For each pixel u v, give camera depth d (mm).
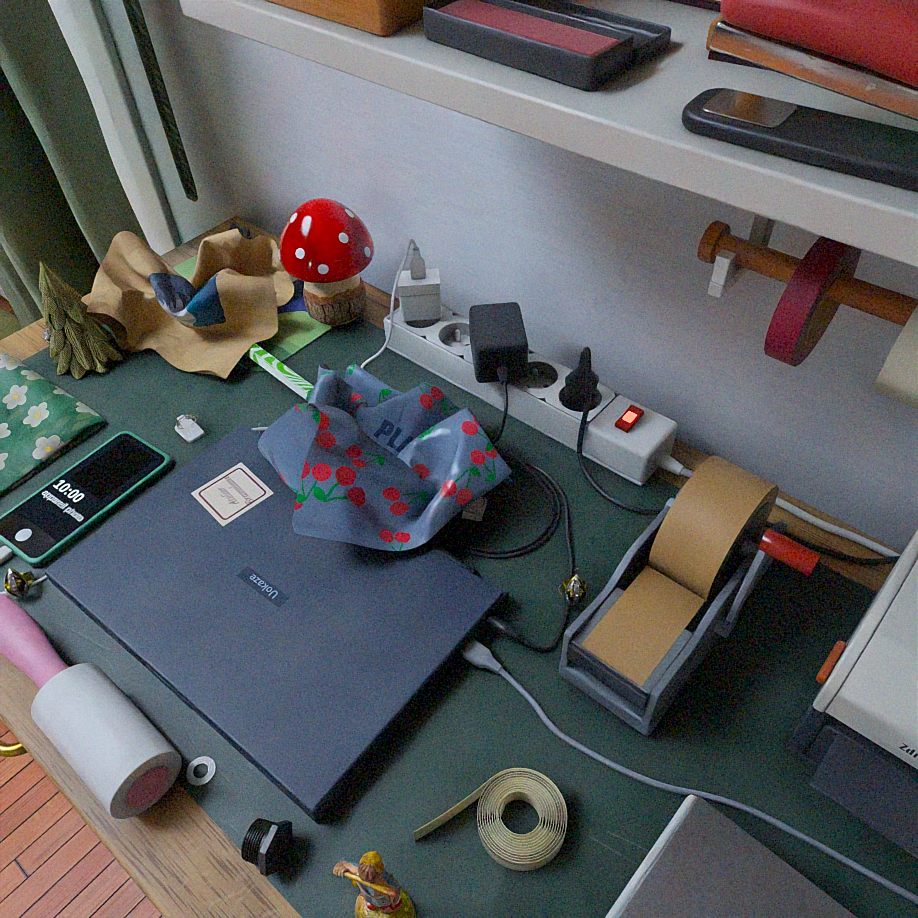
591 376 704
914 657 464
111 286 849
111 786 510
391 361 852
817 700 498
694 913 456
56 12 1120
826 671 503
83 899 1202
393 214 880
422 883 508
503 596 630
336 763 538
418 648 594
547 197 721
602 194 680
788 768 549
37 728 588
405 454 695
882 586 553
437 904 500
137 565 655
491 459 665
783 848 515
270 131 941
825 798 535
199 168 1099
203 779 556
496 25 401
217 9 492
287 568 647
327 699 569
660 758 556
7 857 1247
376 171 857
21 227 943
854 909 491
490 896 502
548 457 750
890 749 479
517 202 749
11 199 922
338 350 868
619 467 724
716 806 533
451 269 869
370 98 798
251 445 743
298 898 505
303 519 624
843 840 517
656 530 596
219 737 577
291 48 468
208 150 1057
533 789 530
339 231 800
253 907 503
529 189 730
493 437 770
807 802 533
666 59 400
